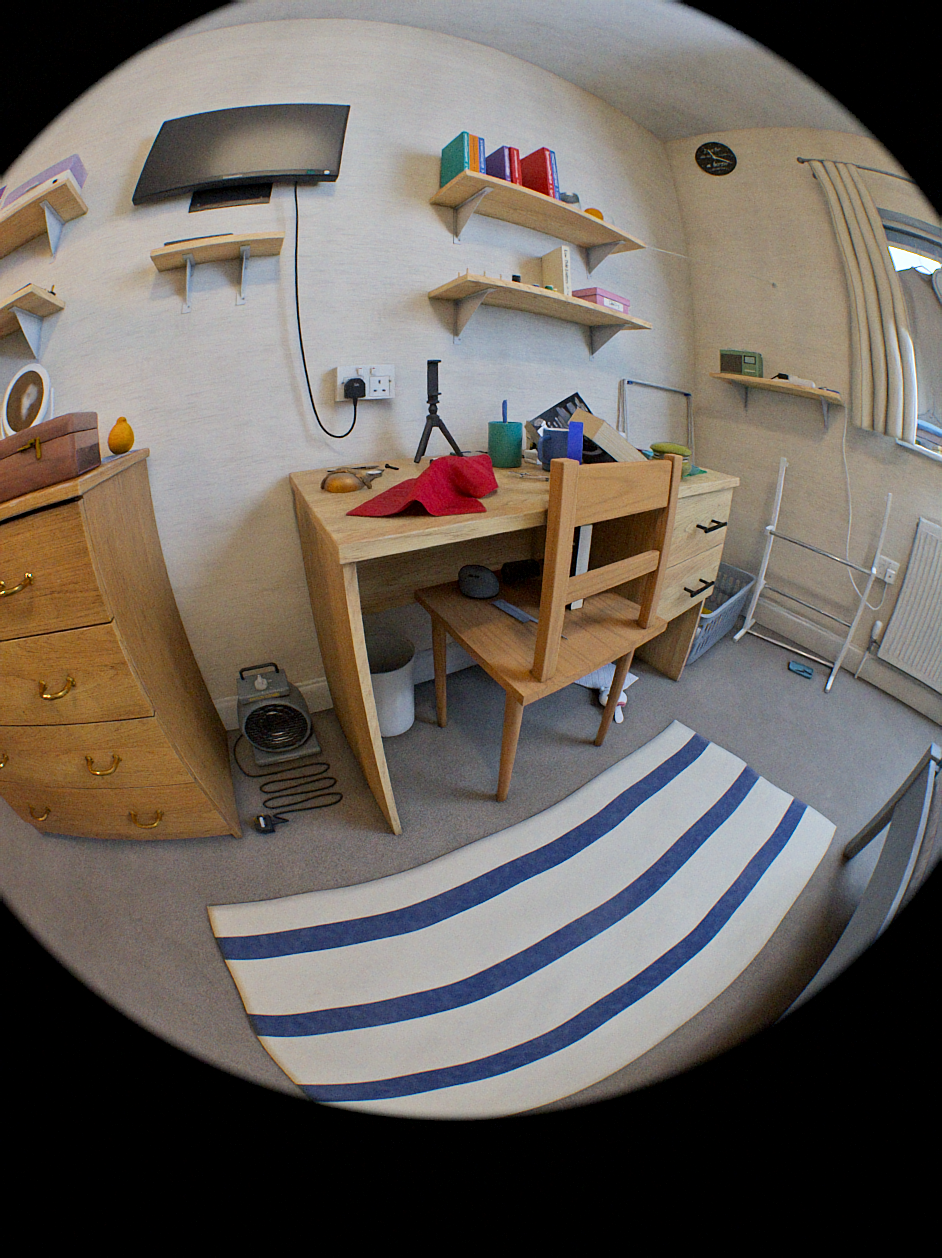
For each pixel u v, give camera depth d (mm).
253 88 380
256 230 655
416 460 920
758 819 592
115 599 443
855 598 1003
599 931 445
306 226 712
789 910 276
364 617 1141
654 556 718
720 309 1353
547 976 356
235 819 669
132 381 639
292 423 884
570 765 937
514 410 1176
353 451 983
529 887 587
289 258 729
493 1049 175
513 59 614
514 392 1156
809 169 466
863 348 691
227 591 917
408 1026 238
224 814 611
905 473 707
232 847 612
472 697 1231
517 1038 200
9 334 339
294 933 427
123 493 540
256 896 499
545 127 839
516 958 411
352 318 865
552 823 753
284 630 1028
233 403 795
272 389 832
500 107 740
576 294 1050
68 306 449
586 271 1139
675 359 1502
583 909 510
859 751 613
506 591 972
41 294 311
